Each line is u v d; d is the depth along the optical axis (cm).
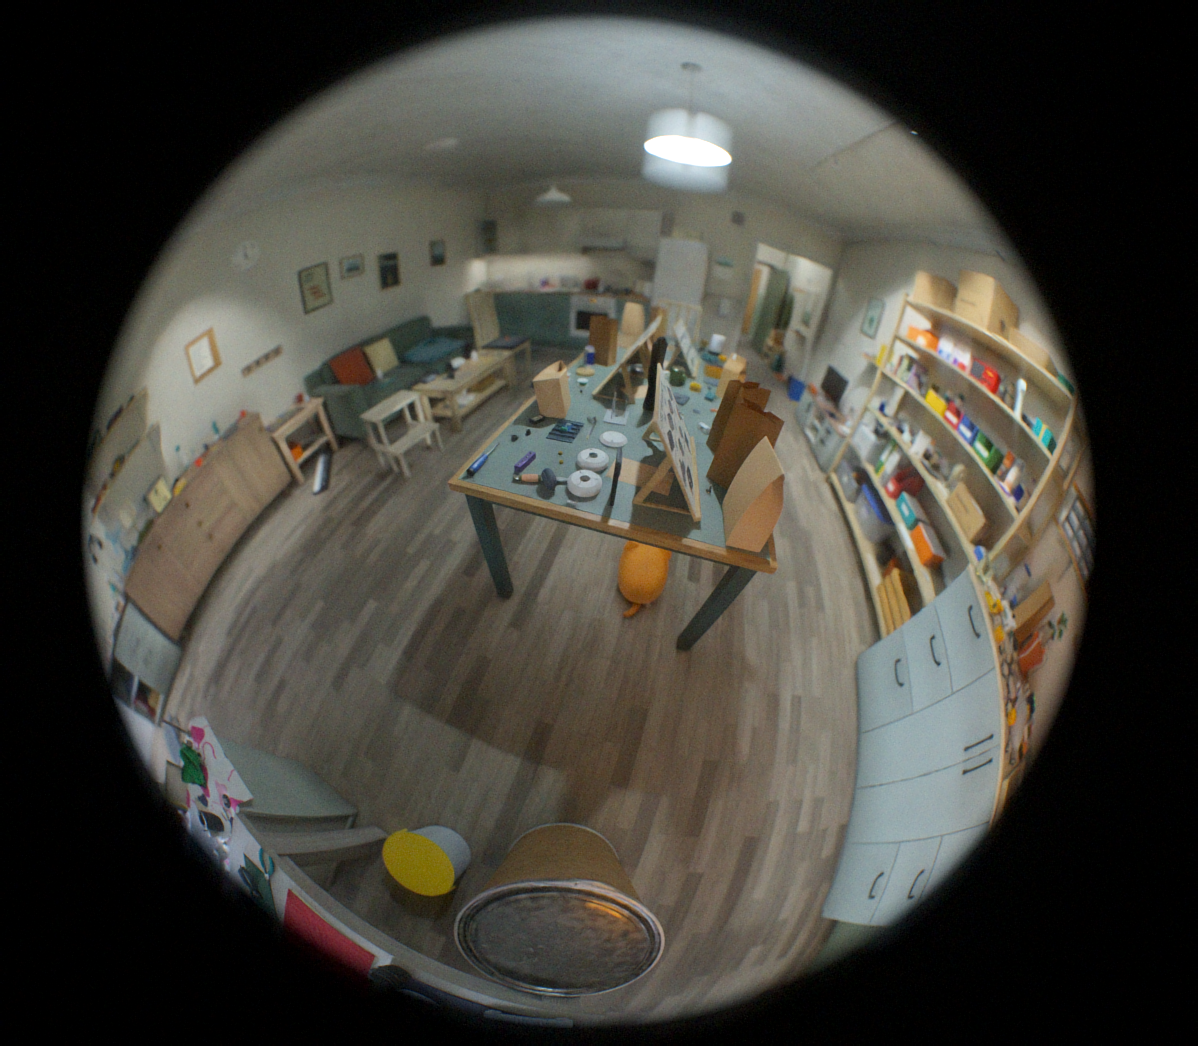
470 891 49.7
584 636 134.2
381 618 129.1
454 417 232.2
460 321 377.8
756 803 79.0
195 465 89.2
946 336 75.3
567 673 121.9
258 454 139.1
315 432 214.7
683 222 265.7
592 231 284.9
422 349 282.9
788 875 47.7
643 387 145.3
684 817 78.8
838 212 131.9
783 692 113.8
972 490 80.9
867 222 113.3
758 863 57.2
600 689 117.7
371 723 93.5
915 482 127.6
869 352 179.3
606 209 257.4
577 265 349.1
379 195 141.9
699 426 119.0
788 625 138.5
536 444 104.9
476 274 359.8
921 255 74.2
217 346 82.4
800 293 361.7
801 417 295.2
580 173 228.2
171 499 65.4
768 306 480.6
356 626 123.6
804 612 143.6
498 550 119.3
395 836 49.1
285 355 155.8
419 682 111.2
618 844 71.8
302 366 179.2
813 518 197.1
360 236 159.9
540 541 170.1
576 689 117.3
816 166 69.9
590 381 146.7
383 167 104.5
